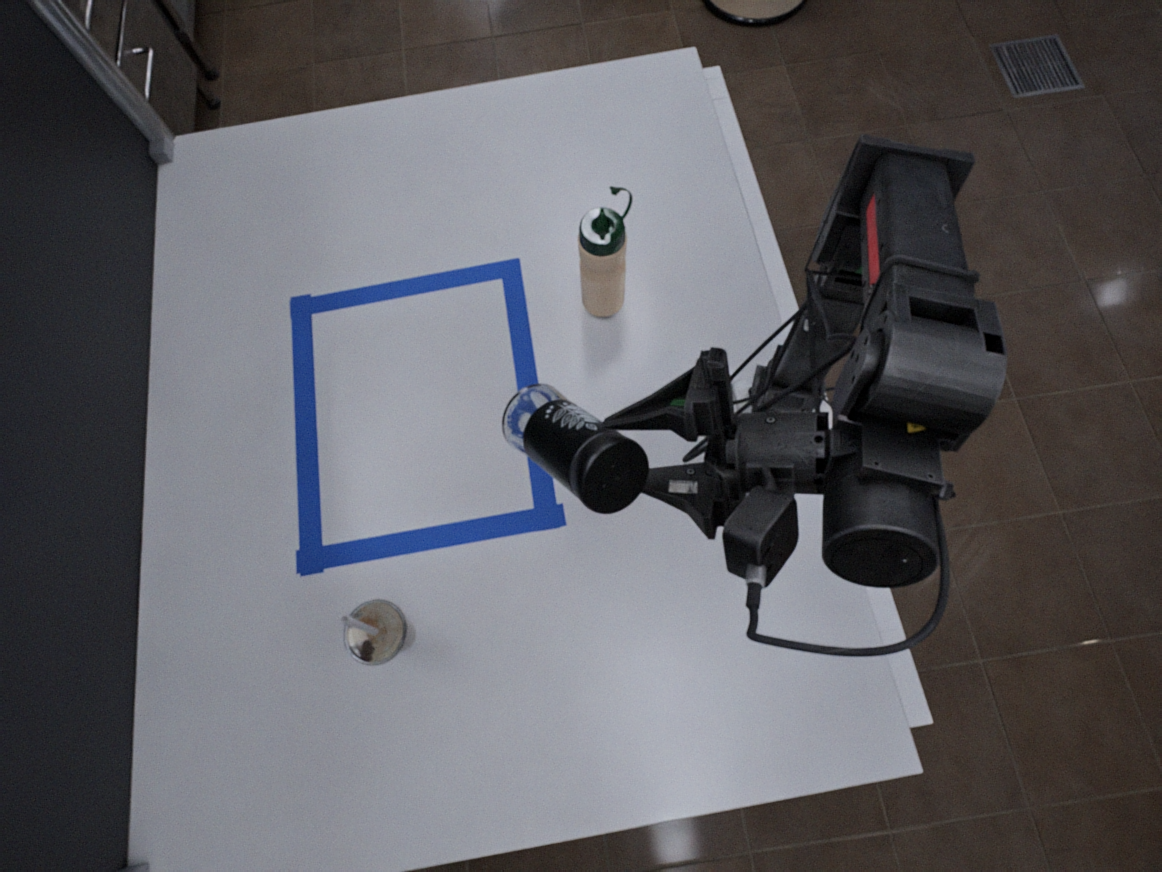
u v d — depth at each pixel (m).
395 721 0.829
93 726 0.777
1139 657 1.477
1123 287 1.773
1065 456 1.631
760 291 1.003
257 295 1.040
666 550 0.883
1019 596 1.530
